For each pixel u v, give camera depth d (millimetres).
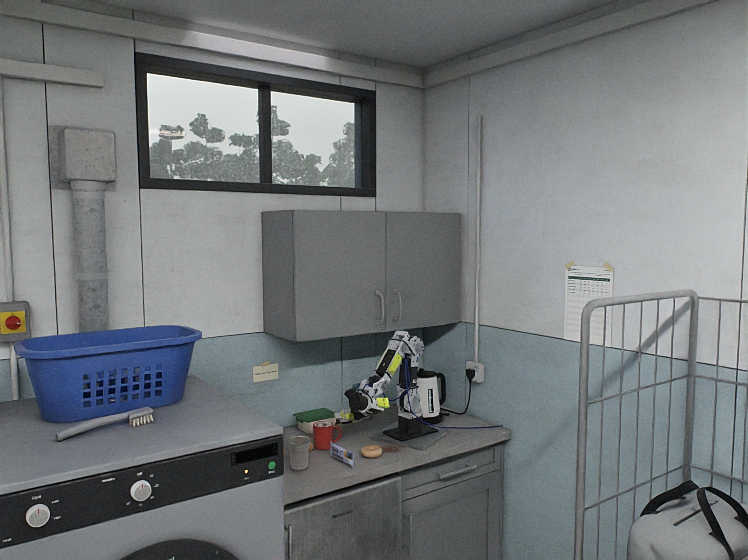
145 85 2234
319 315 2398
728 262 1872
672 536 1550
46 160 2072
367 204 2859
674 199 2001
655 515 1666
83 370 1692
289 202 2620
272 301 2501
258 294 2566
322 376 2782
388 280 2585
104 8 2143
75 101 2111
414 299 2677
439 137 2932
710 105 1891
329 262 2407
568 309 2366
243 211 2501
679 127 1975
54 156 2080
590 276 2276
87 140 2019
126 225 2238
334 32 2454
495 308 2688
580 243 2308
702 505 1600
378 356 2961
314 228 2357
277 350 2638
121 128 2204
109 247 2209
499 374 2690
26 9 1981
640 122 2084
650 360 2100
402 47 2656
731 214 1858
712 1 1859
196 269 2403
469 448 2489
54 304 2118
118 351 1738
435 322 2759
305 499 2121
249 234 2523
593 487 2318
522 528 2626
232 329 2510
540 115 2430
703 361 1951
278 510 1682
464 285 2843
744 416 1858
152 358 1805
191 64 2326
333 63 2664
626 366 2177
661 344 2064
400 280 2623
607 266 2214
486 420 2771
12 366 2038
